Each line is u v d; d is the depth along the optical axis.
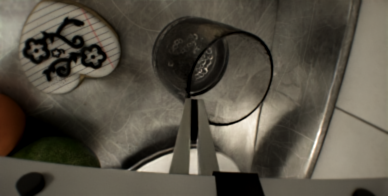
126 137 0.257
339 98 0.219
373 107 0.186
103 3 0.194
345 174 0.221
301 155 0.263
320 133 0.236
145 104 0.250
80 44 0.187
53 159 0.169
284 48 0.266
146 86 0.242
